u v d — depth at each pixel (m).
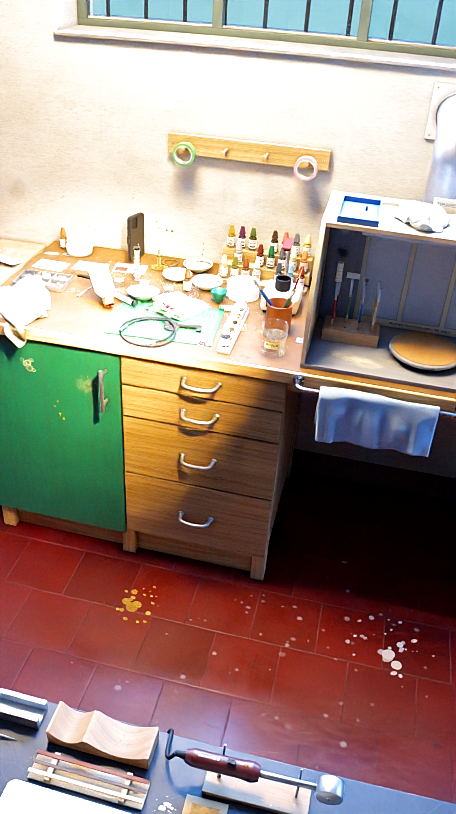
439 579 2.329
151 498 2.172
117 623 2.118
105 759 1.001
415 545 2.455
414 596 2.263
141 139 2.180
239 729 1.854
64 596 2.192
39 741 1.018
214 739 1.827
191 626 2.124
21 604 2.156
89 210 2.355
